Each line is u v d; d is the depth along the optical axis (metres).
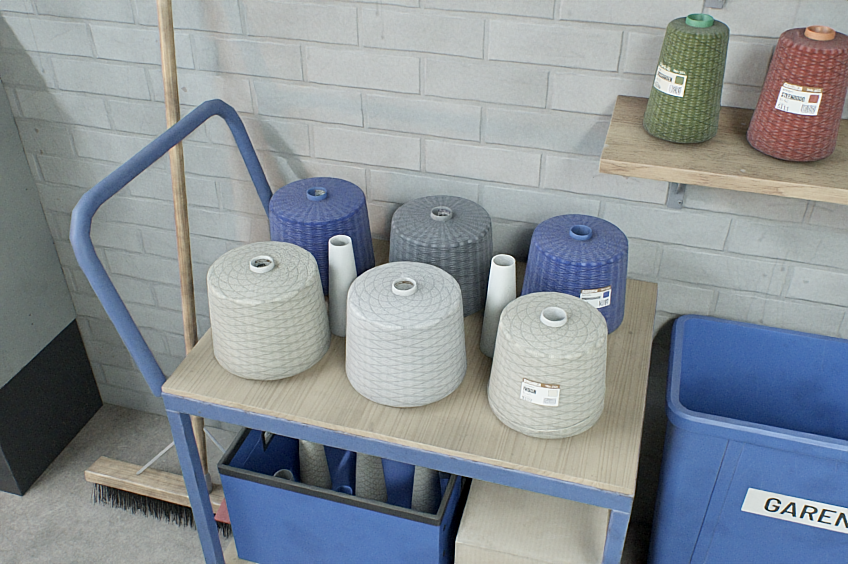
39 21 1.564
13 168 1.739
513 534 1.342
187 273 1.591
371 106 1.460
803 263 1.390
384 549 1.409
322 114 1.499
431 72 1.391
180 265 1.584
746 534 1.411
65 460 2.036
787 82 1.058
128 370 2.092
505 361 1.122
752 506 1.363
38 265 1.861
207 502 1.422
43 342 1.920
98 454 2.052
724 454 1.309
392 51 1.390
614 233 1.314
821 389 1.470
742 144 1.164
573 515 1.373
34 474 1.972
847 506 1.302
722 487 1.353
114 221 1.807
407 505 1.657
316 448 1.598
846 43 1.037
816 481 1.289
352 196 1.417
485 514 1.375
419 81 1.406
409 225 1.337
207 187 1.675
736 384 1.515
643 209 1.420
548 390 1.097
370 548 1.419
